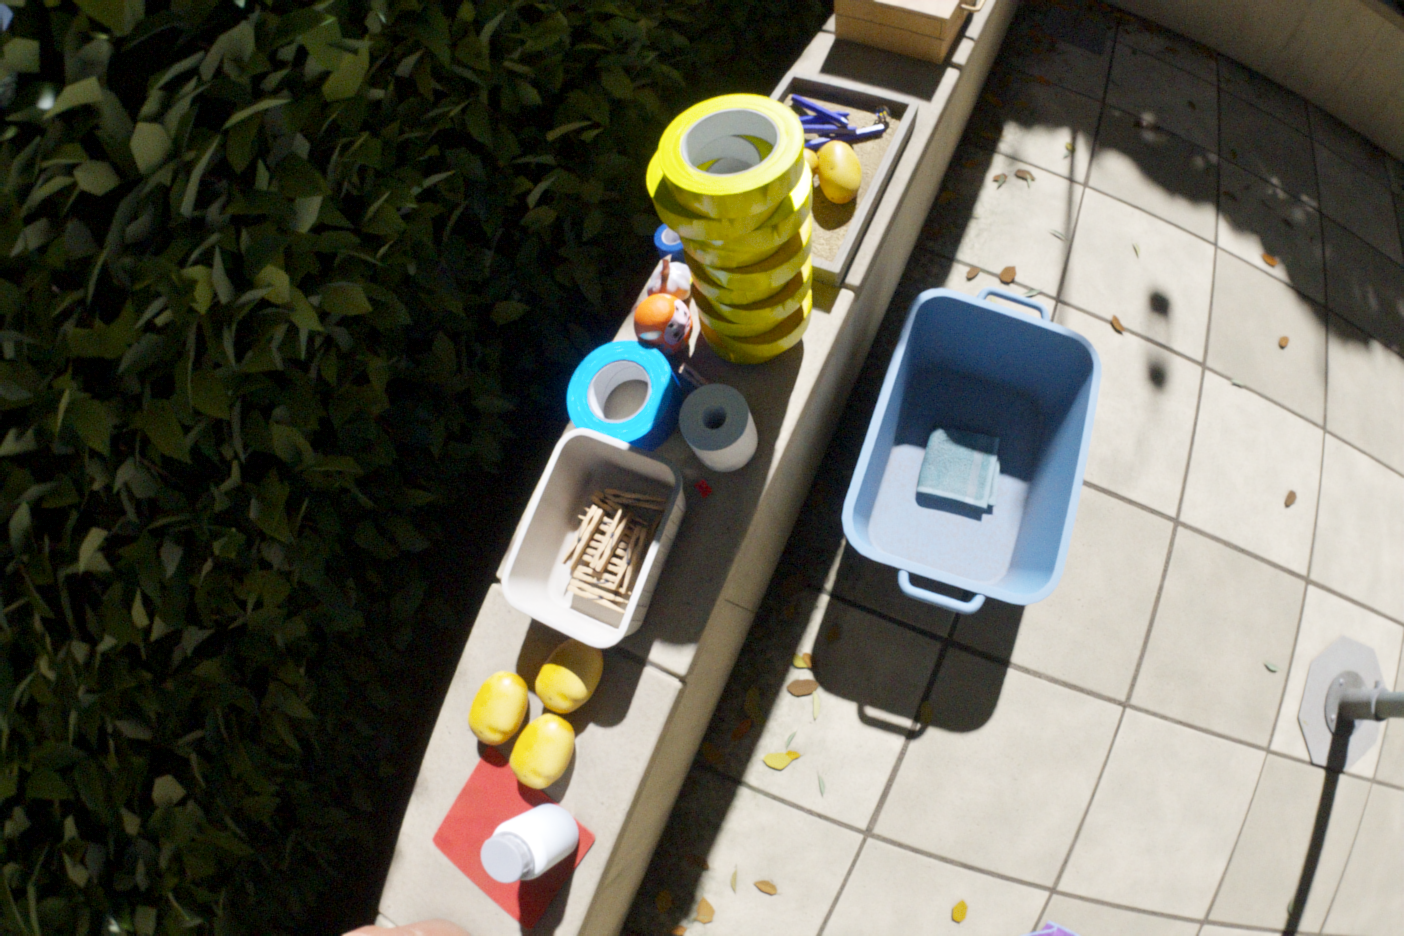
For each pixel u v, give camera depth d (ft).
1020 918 3.225
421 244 2.034
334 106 1.248
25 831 0.655
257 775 1.599
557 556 2.132
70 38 0.425
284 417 1.648
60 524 0.956
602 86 2.513
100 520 1.068
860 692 3.706
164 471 1.238
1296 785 3.351
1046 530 3.484
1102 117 5.108
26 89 0.414
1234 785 3.398
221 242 1.060
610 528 2.072
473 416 3.253
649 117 2.891
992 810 3.460
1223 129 5.139
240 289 1.529
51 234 0.593
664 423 2.184
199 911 1.165
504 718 1.853
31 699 0.700
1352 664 3.568
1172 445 4.130
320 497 1.917
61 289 0.813
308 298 1.452
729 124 1.558
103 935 0.628
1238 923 3.067
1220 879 3.200
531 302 3.341
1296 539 3.894
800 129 1.478
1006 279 4.511
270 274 1.252
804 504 4.047
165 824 1.111
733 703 3.696
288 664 1.812
